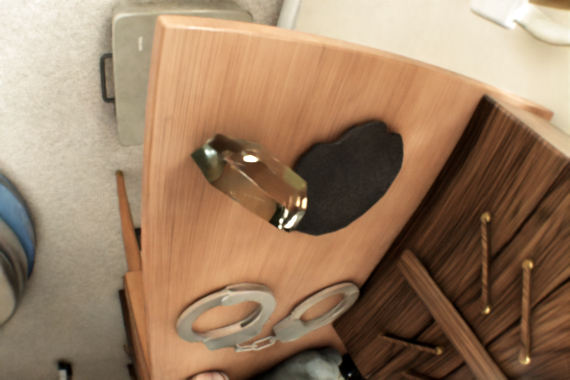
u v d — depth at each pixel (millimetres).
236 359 362
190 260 208
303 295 311
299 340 402
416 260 284
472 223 242
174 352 289
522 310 192
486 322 226
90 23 693
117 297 1410
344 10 682
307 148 186
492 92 230
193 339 268
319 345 458
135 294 691
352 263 310
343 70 161
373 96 181
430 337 277
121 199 917
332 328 425
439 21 481
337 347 514
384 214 274
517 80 380
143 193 172
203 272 222
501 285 217
